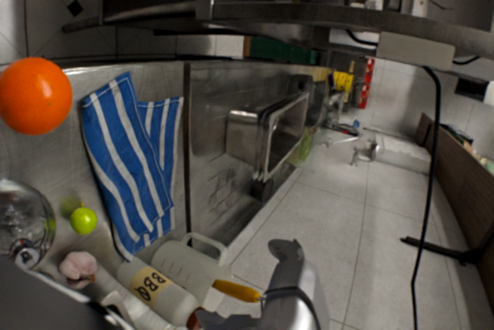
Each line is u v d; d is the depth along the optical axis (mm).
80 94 257
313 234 825
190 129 471
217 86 515
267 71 723
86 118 263
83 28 737
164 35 1239
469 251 668
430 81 2073
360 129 2283
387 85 2318
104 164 300
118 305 347
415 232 847
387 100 2368
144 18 579
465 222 832
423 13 1881
